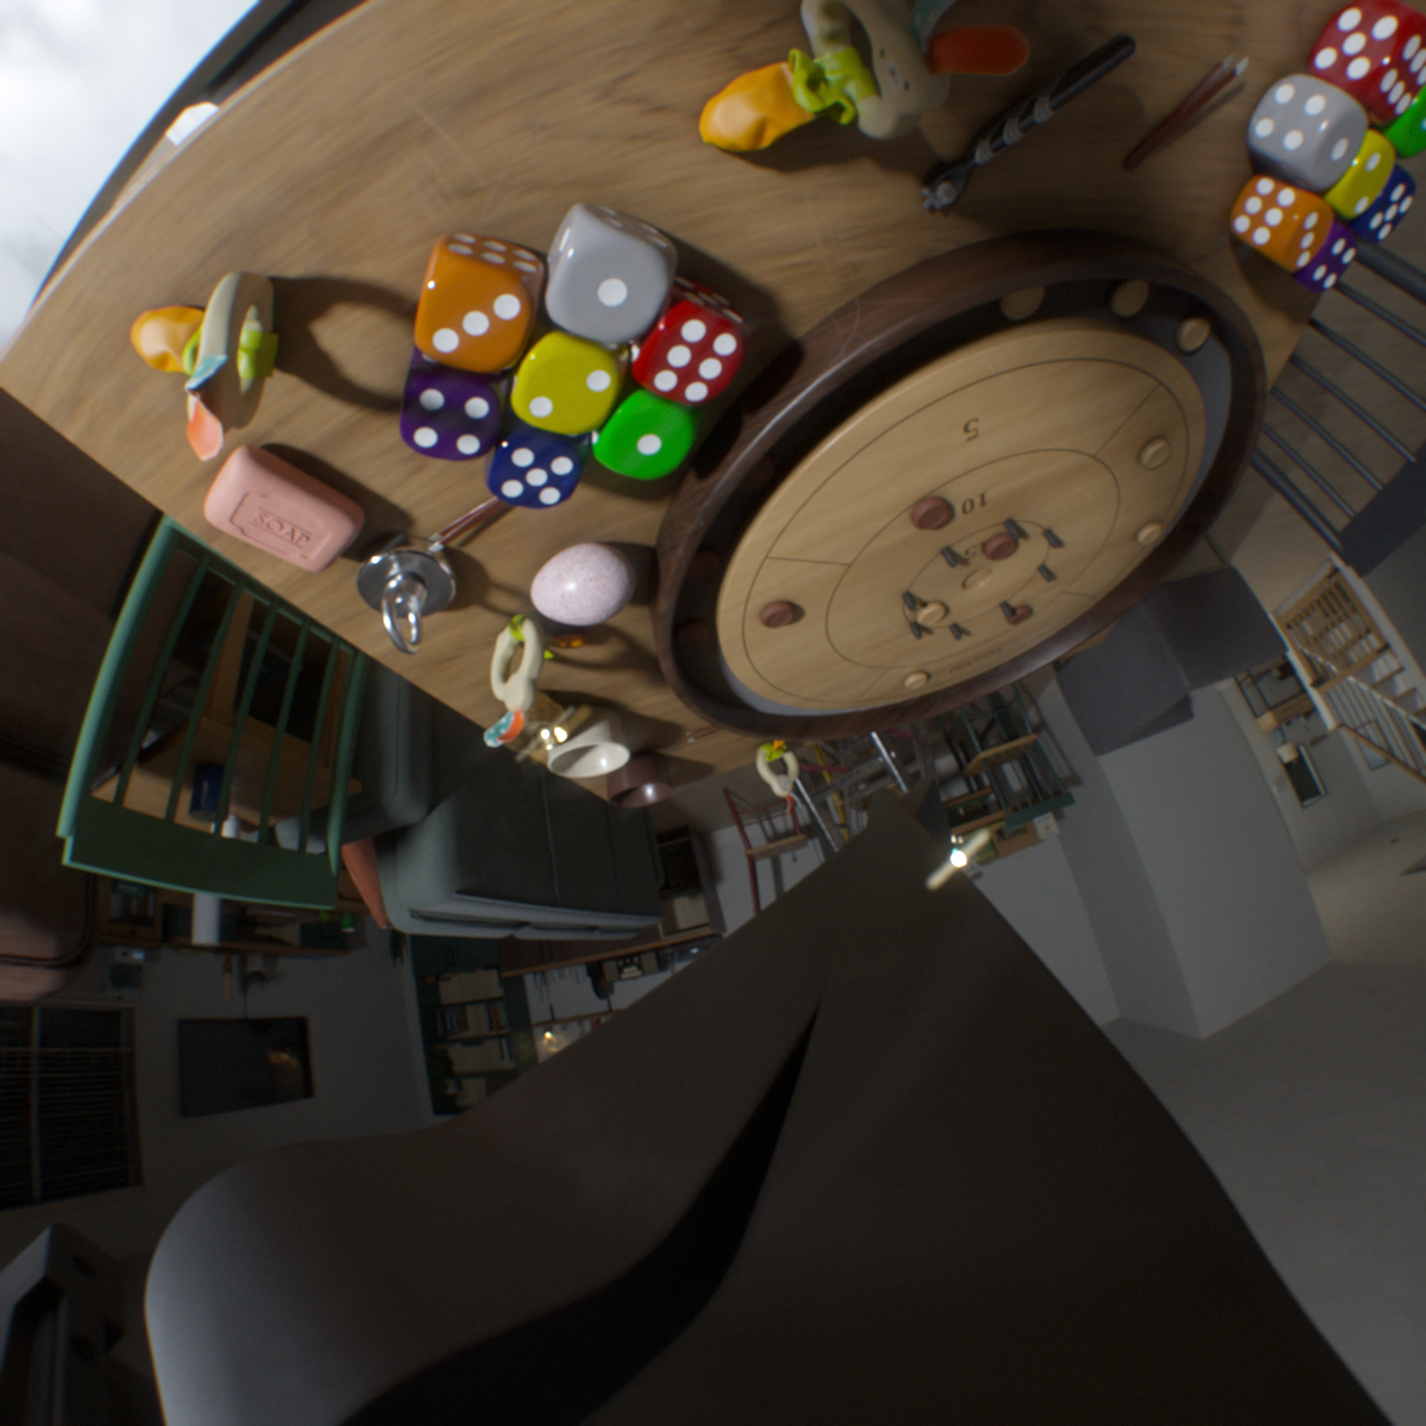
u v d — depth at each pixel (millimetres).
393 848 1248
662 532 389
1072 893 3593
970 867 3153
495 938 4261
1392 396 1196
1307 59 103
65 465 549
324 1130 3115
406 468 291
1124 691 1823
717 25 129
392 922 1177
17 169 110
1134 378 298
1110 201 202
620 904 2148
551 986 4358
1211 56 118
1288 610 3107
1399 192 125
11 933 327
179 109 146
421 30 108
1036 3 115
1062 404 316
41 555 507
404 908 1176
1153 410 327
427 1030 4167
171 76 119
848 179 196
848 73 138
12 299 159
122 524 663
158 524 764
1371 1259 485
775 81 145
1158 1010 2601
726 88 151
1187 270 207
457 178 164
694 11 123
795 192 201
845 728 772
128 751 440
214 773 811
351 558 337
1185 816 2632
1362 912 2244
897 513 397
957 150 183
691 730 735
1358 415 405
